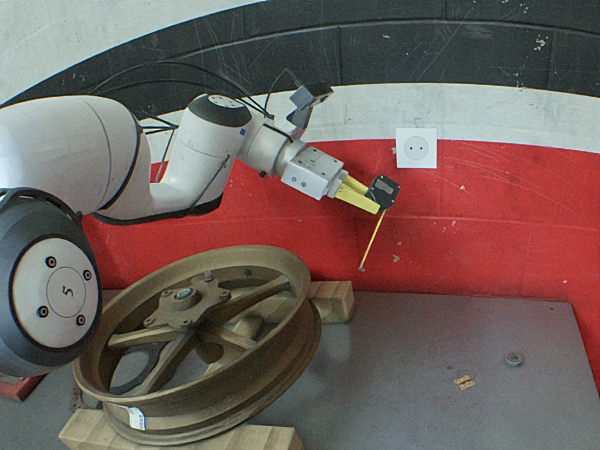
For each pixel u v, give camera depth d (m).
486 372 0.699
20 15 0.321
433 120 0.640
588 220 0.770
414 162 0.696
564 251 0.823
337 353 0.716
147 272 0.854
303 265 0.636
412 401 0.634
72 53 0.434
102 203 0.225
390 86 0.595
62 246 0.141
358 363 0.698
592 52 0.542
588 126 0.637
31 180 0.137
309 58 0.549
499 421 0.611
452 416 0.614
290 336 0.564
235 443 0.457
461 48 0.550
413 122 0.642
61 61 0.437
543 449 0.571
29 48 0.385
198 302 0.530
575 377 0.701
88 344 0.174
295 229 0.791
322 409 0.606
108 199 0.229
